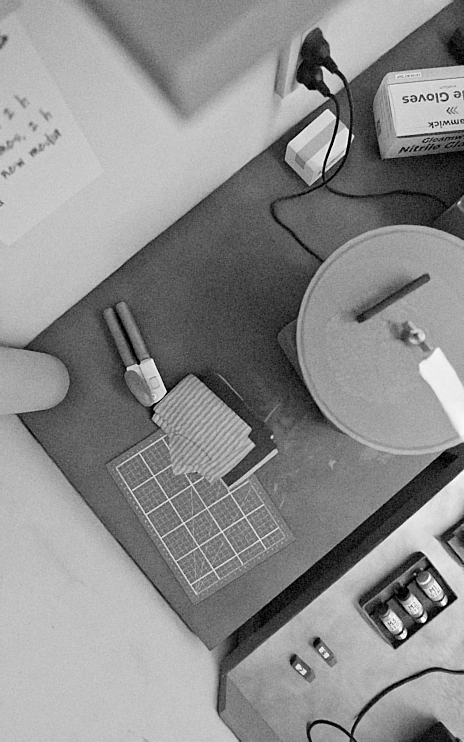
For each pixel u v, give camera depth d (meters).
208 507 0.627
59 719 0.355
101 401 0.636
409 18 0.619
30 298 0.539
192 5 0.092
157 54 0.092
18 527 0.486
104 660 0.452
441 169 0.653
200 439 0.602
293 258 0.646
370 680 0.620
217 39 0.092
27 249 0.449
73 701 0.381
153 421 0.635
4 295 0.490
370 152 0.654
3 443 0.581
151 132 0.431
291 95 0.571
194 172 0.566
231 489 0.628
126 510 0.629
